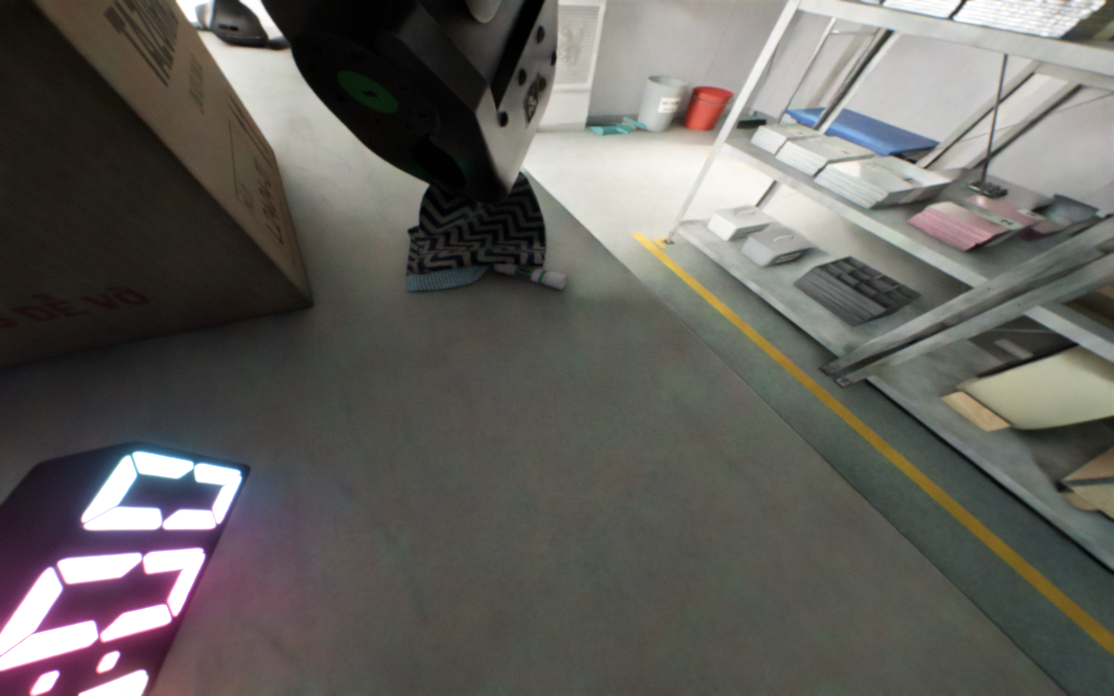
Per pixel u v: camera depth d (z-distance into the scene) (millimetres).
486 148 130
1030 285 1029
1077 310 724
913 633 142
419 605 136
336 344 213
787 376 1178
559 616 137
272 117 422
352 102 122
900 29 750
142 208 147
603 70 2292
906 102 2153
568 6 1840
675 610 141
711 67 2531
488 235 278
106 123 121
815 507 171
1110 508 793
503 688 123
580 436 186
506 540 152
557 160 2134
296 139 389
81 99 114
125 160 131
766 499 172
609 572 147
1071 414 792
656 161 2234
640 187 1986
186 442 169
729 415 201
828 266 1237
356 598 136
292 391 190
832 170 994
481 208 249
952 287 1582
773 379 1166
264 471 163
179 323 202
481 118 115
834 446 1022
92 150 126
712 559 153
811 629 140
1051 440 959
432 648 128
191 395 185
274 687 119
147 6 186
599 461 178
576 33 1953
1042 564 857
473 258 242
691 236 1493
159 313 192
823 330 1174
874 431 1065
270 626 129
